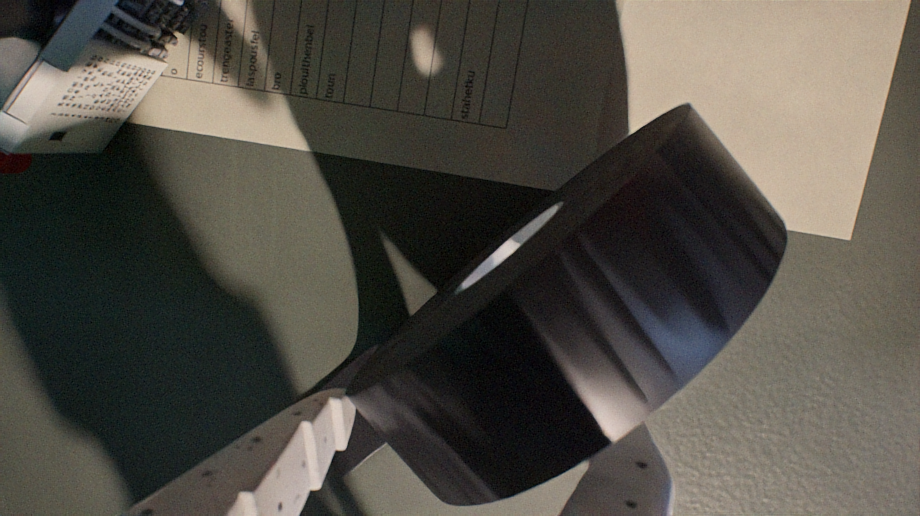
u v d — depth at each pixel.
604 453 0.087
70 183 0.163
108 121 0.150
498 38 0.148
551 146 0.150
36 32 0.115
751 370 0.155
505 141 0.151
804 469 0.158
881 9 0.139
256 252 0.161
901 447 0.155
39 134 0.129
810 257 0.149
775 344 0.153
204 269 0.163
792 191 0.147
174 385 0.169
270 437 0.093
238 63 0.154
